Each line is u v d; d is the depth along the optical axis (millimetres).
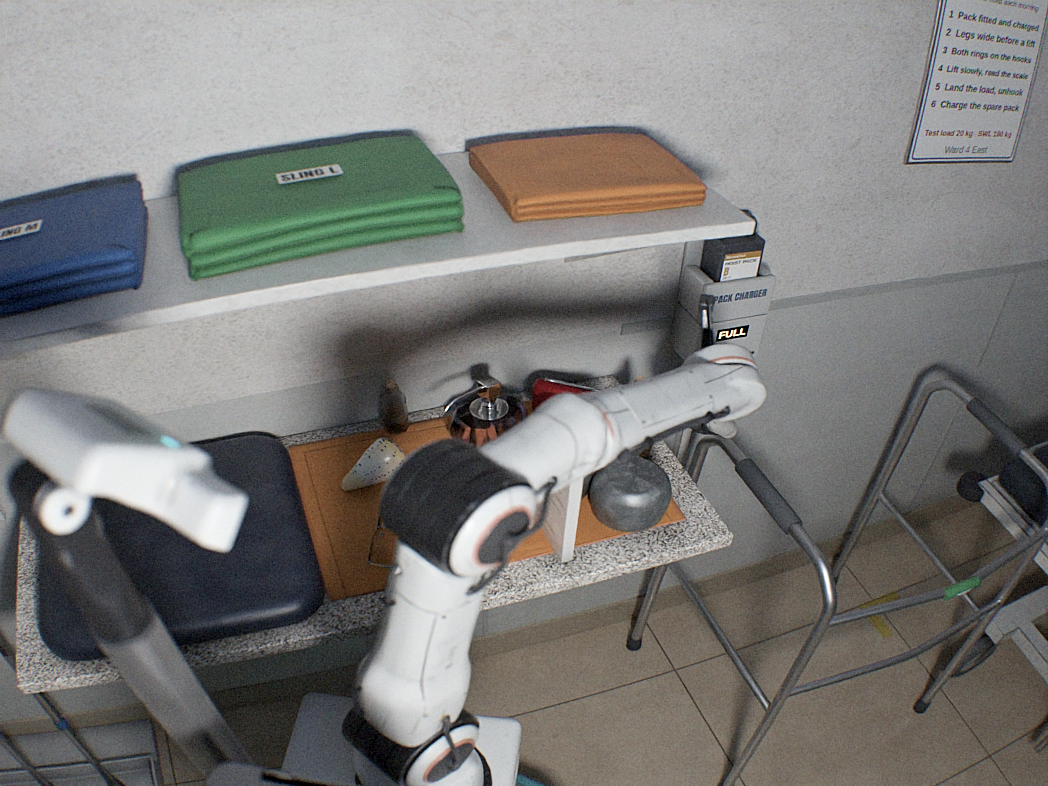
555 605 1951
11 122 844
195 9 844
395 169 915
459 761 821
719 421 1000
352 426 1355
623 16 1032
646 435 812
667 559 1172
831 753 1771
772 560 2154
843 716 1855
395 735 786
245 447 1242
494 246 888
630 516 1154
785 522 1275
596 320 1391
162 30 846
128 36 834
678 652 2023
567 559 1141
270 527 1116
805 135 1264
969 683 1908
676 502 1241
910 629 2062
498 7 973
